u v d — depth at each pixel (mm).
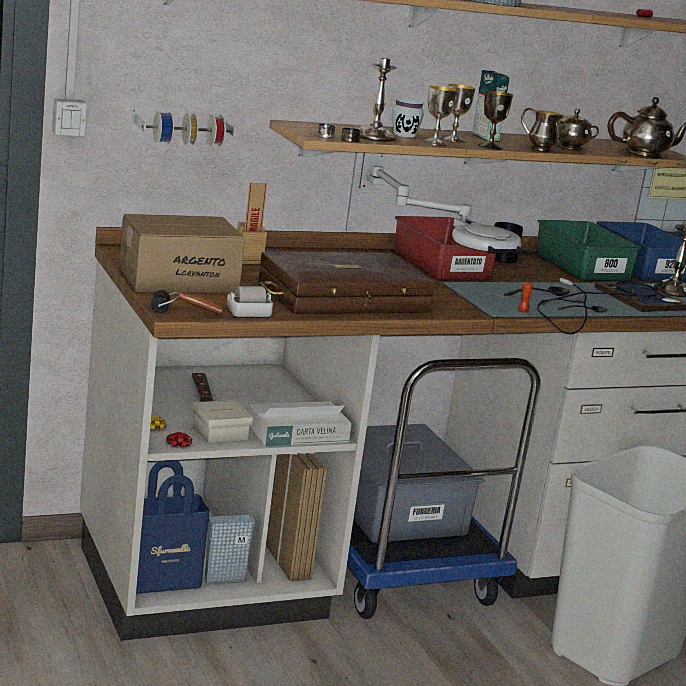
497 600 3556
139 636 3153
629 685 3239
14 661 3003
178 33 3215
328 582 3295
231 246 3013
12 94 3106
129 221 3025
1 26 3062
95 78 3176
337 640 3263
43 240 3266
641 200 3920
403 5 3417
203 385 3344
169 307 2895
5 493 3459
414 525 3443
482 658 3270
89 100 3189
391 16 3415
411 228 3479
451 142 3405
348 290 2998
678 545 3132
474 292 3312
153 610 3084
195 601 3128
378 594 3505
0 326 3298
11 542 3516
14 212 3207
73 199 3259
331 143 3189
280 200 3476
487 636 3372
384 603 3464
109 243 3305
